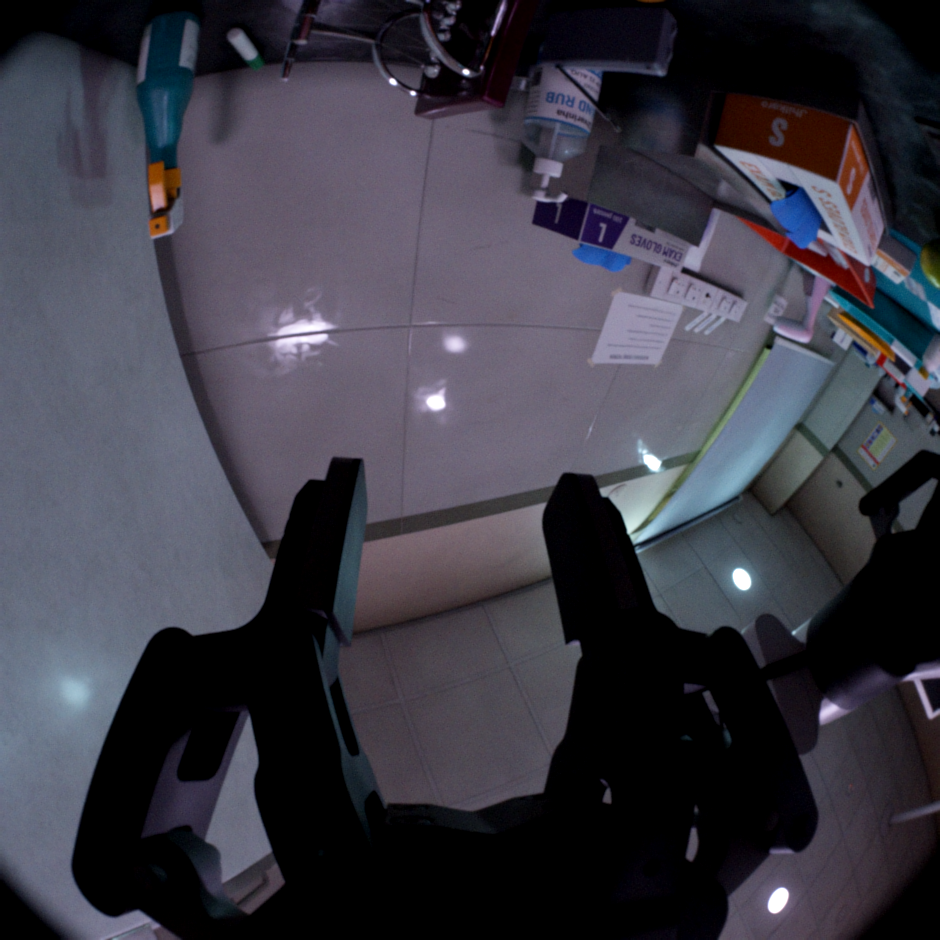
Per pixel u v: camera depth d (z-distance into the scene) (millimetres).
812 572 2300
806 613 1958
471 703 1480
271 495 780
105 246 177
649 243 400
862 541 2001
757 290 846
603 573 61
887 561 87
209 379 521
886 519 95
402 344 636
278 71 217
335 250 463
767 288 853
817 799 772
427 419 797
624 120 226
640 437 1220
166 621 270
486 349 713
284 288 474
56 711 76
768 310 944
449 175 429
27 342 102
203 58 126
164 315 342
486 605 1883
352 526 67
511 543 1464
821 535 2512
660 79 161
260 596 665
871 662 71
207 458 507
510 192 478
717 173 197
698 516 2392
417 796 1108
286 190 363
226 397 561
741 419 1389
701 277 740
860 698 74
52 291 119
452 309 618
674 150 197
